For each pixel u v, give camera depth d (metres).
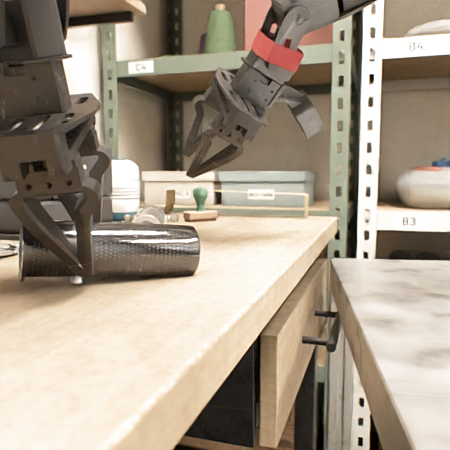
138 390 0.185
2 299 0.320
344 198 1.118
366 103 1.083
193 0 1.650
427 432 0.269
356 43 1.497
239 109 0.504
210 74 1.385
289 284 0.448
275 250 0.528
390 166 1.506
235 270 0.418
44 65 0.302
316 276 0.753
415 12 1.443
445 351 0.392
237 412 0.485
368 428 1.152
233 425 0.487
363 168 1.099
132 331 0.255
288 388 0.534
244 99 0.555
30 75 0.303
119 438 0.154
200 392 0.225
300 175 1.206
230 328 0.269
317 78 1.443
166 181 1.326
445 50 1.027
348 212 1.232
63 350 0.227
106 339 0.242
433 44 1.032
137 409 0.170
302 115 0.573
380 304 0.535
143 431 0.170
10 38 0.293
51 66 0.303
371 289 0.605
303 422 0.954
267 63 0.536
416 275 0.689
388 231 1.527
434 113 1.454
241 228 0.746
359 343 0.471
